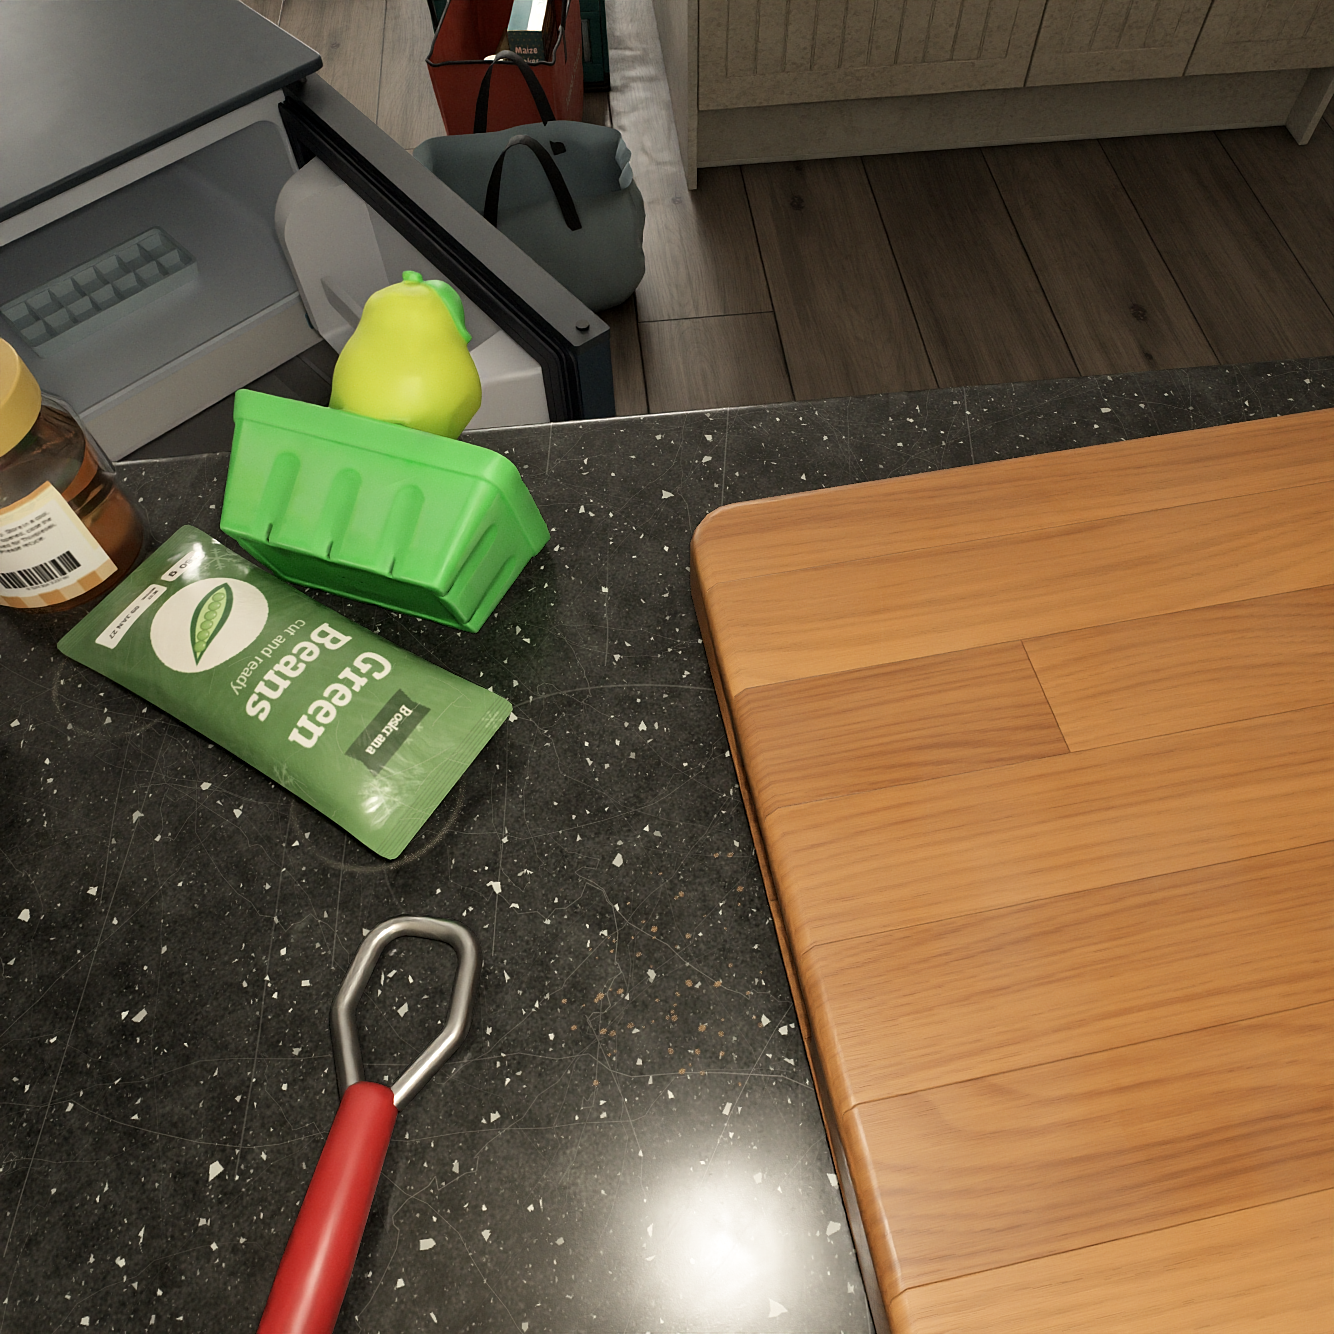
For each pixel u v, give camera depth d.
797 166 2.074
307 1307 0.273
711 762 0.381
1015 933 0.310
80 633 0.394
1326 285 1.868
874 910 0.314
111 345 1.026
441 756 0.363
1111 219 1.973
